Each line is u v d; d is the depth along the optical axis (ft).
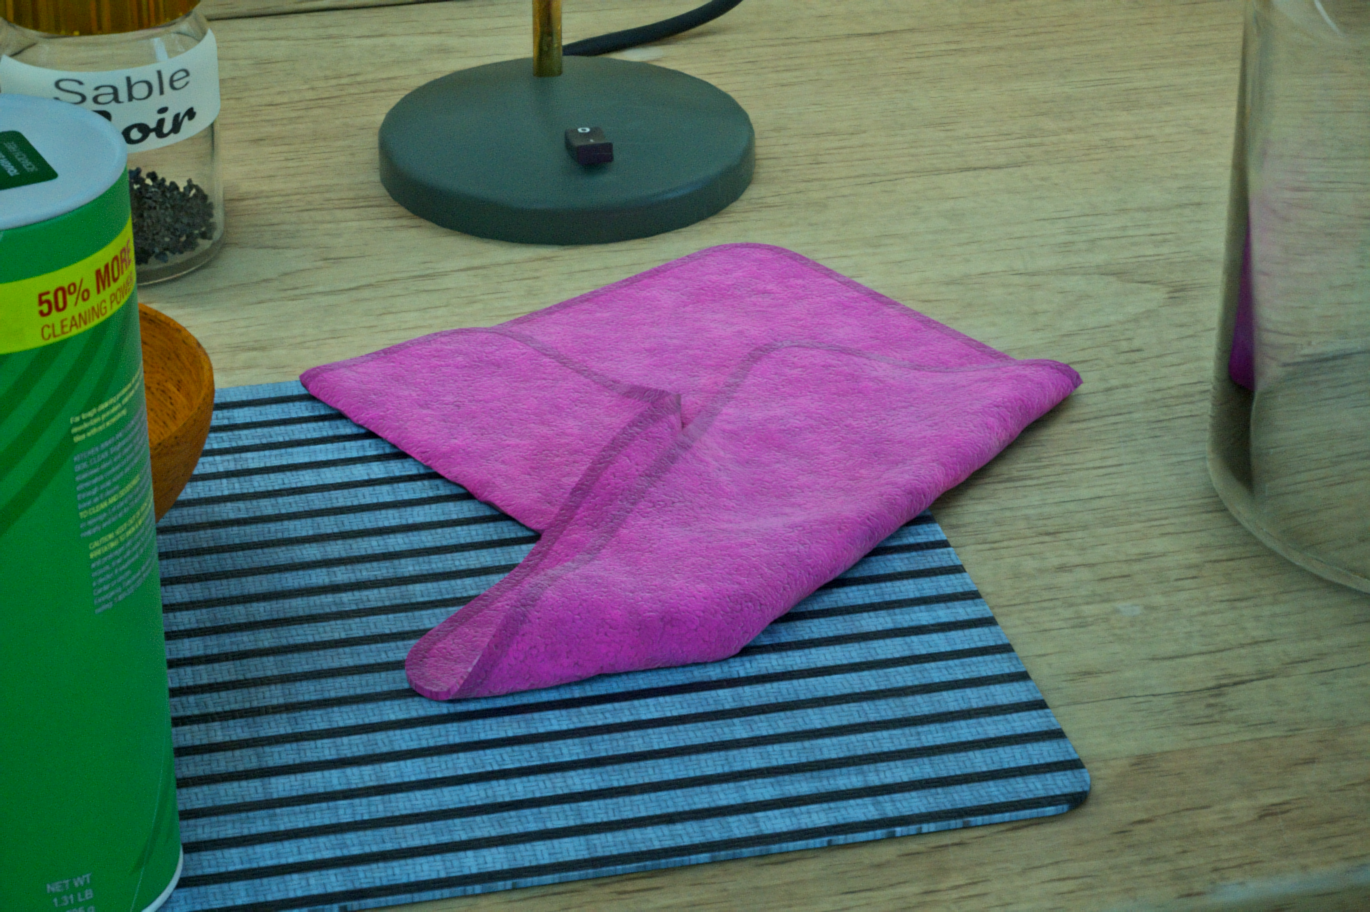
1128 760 2.752
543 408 3.216
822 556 2.939
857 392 3.247
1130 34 4.095
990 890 2.598
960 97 3.925
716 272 3.506
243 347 3.372
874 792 2.697
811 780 2.711
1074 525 3.078
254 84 3.946
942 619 2.922
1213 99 3.925
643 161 3.625
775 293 3.464
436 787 2.699
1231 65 4.013
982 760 2.737
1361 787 2.720
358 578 2.975
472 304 3.457
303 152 3.780
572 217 3.563
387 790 2.695
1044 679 2.856
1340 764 2.748
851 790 2.699
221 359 3.349
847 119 3.868
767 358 3.306
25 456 2.312
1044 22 4.126
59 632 2.385
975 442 3.130
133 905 2.527
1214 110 3.897
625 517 2.977
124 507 2.391
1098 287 3.499
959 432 3.140
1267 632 2.922
